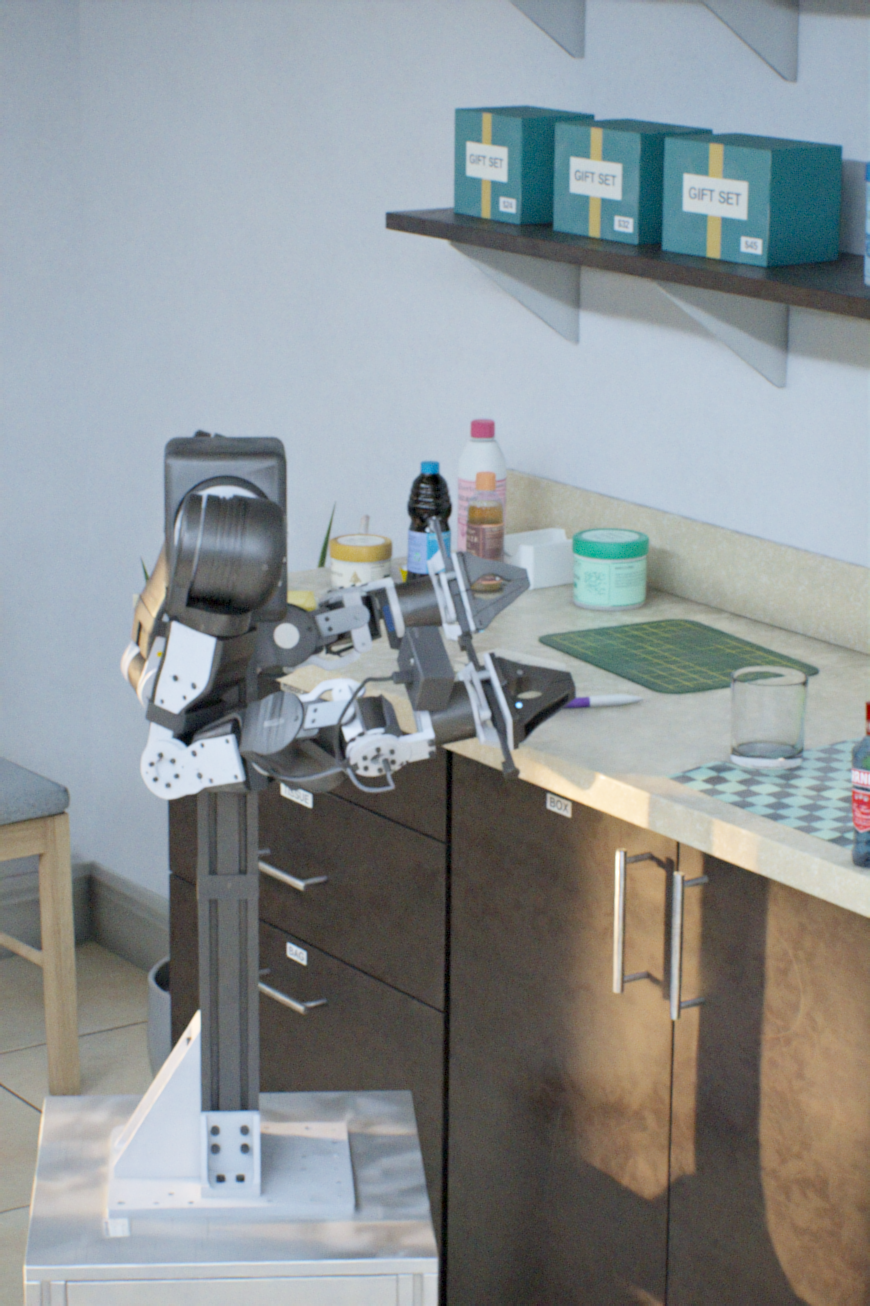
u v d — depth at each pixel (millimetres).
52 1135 3558
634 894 3430
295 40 4749
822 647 3911
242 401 5001
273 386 4922
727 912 3306
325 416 4815
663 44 4066
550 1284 3654
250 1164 3424
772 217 3688
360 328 4708
